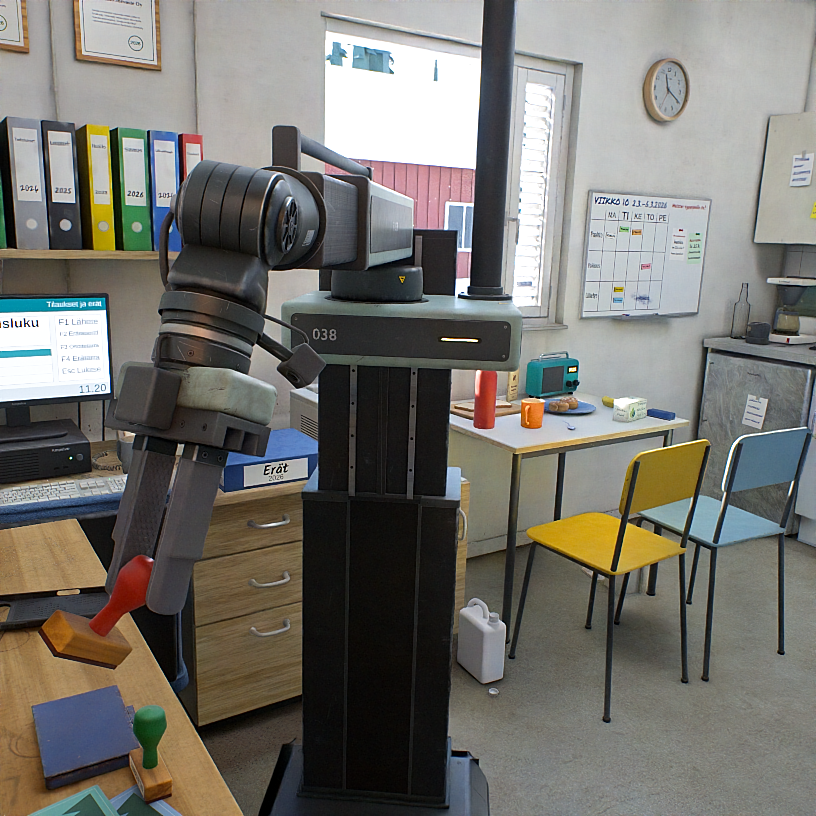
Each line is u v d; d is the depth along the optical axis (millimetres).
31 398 2107
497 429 2705
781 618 2665
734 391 3828
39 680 850
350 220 745
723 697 2423
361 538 1437
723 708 2365
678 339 3864
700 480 2341
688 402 4011
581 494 3718
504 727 2240
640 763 2105
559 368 3240
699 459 2312
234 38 2421
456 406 2926
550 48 3077
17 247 1945
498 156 1208
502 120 1197
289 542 2139
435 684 1493
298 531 2137
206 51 2384
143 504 509
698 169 3685
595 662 2599
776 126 3829
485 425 2695
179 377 485
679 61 3406
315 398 2490
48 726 748
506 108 1196
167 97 2352
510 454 3416
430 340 1107
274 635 2166
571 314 3438
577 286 3422
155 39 2285
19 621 944
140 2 2244
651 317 3630
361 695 1510
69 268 2289
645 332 3723
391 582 1452
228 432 485
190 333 489
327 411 1401
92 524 1406
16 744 745
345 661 1495
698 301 3863
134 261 2399
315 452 2100
